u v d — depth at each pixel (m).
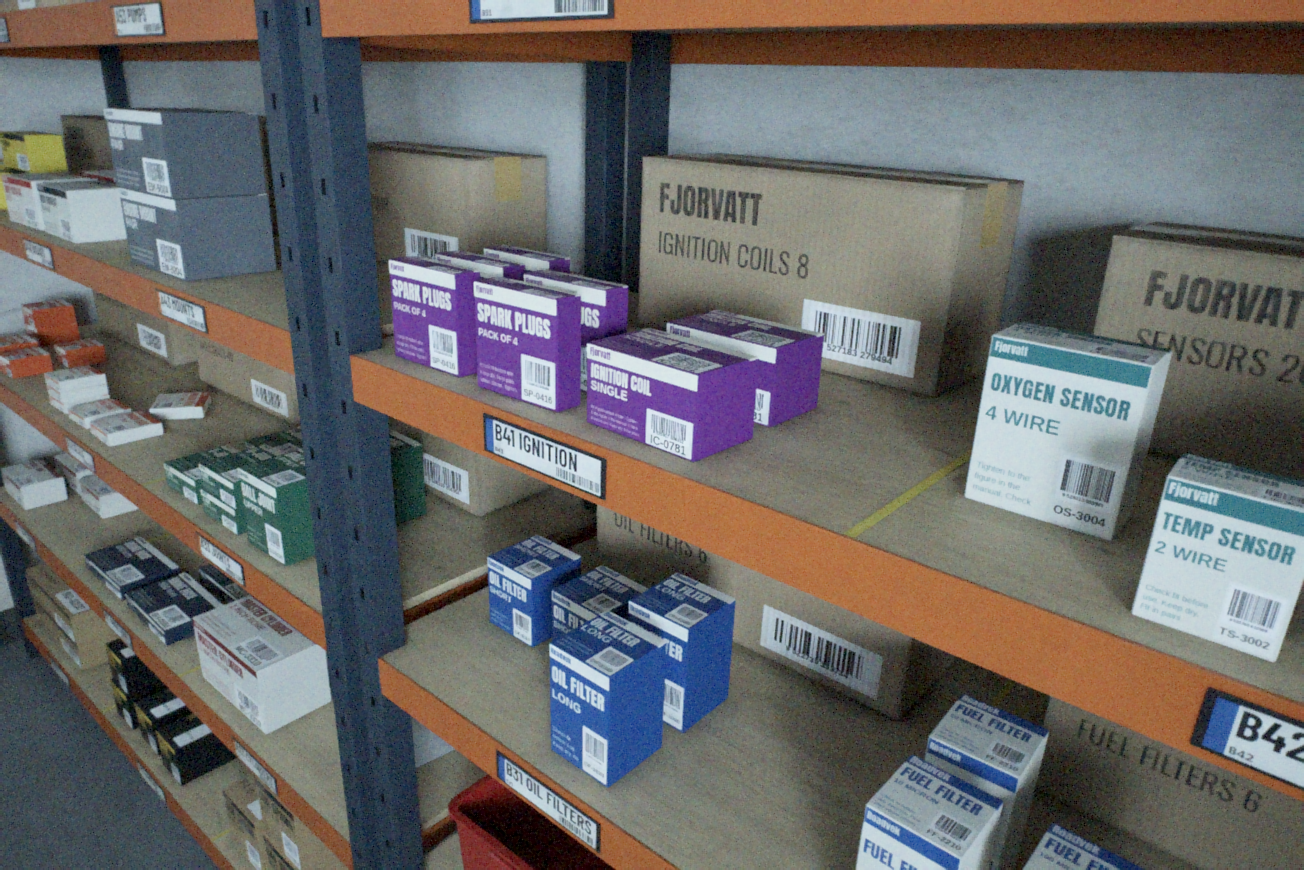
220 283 1.210
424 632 1.097
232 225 1.239
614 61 1.191
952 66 0.927
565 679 0.861
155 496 1.422
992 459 0.613
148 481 1.475
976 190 0.795
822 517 0.596
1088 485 0.576
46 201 1.512
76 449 1.639
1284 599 0.443
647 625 0.932
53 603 2.237
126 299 1.285
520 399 0.795
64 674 2.217
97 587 1.864
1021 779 0.687
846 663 0.996
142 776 1.955
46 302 2.226
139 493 1.467
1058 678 0.497
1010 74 0.920
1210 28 0.771
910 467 0.683
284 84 0.867
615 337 0.742
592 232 1.276
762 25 0.515
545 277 0.818
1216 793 0.765
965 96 0.955
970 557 0.550
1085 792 0.844
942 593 0.532
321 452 1.006
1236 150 0.809
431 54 1.460
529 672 1.030
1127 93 0.855
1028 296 0.965
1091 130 0.884
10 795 1.991
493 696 0.986
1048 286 0.949
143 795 2.011
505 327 0.783
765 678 1.035
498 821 1.185
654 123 1.166
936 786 0.670
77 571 1.921
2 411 2.378
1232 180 0.817
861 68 1.023
